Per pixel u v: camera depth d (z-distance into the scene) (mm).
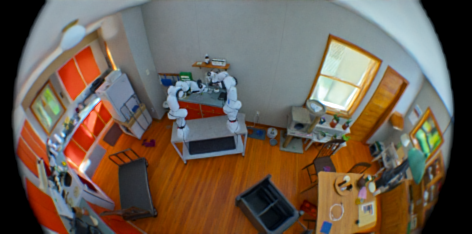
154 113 2838
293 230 1526
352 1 491
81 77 1851
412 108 1112
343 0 605
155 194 1906
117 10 982
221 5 1404
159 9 1508
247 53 1867
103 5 450
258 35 1626
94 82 2393
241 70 2104
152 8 1490
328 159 1887
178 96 1434
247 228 1617
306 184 2048
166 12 1548
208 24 1644
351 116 2052
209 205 1869
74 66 1531
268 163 2376
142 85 2242
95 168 1998
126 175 1801
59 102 1374
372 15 501
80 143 1927
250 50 1821
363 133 2352
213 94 2361
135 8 1372
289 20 1355
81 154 1937
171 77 2535
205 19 1592
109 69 2741
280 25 1442
